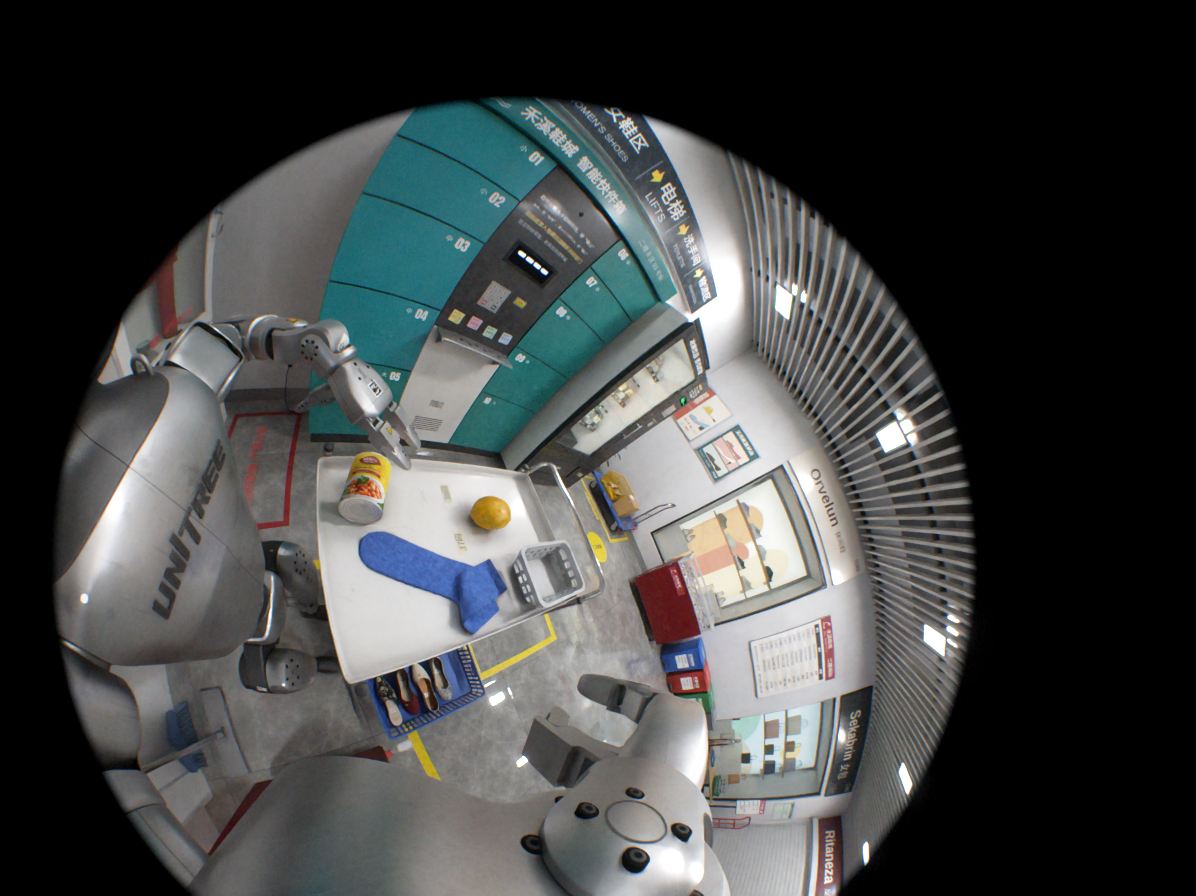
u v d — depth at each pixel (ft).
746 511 7.554
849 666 2.912
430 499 1.532
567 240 1.363
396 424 0.953
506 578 1.693
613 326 3.000
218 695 1.321
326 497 1.080
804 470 4.303
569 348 3.461
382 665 1.000
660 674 8.537
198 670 1.234
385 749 2.593
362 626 1.010
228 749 1.097
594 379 4.073
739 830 4.423
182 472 0.169
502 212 0.910
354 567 1.082
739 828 4.440
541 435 5.430
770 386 4.409
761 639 6.302
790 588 6.219
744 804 4.855
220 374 0.205
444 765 2.974
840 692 3.019
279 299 1.239
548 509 7.345
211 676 1.360
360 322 1.845
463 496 1.724
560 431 5.011
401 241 1.002
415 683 3.301
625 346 3.350
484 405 4.456
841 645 3.387
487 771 3.311
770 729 6.162
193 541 0.228
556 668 5.204
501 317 2.578
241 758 1.174
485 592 1.485
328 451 1.041
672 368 4.270
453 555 1.493
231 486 0.357
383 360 2.612
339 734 2.300
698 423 7.266
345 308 1.541
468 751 3.311
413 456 4.886
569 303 2.473
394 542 1.255
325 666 2.496
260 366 2.071
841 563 3.520
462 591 1.365
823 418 3.096
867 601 2.548
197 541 0.239
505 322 2.687
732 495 8.280
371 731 2.601
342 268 1.011
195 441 0.186
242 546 0.482
